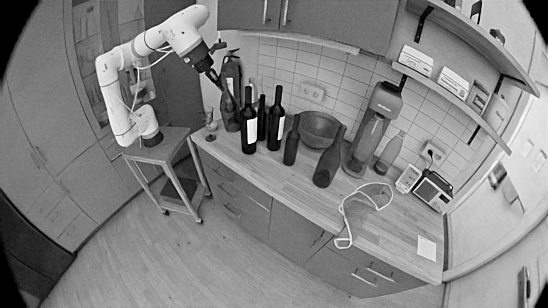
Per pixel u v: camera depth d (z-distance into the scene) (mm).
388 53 571
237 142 862
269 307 960
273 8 452
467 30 179
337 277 881
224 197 1159
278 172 742
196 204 1294
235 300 965
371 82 706
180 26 328
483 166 446
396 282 563
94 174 851
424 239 526
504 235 389
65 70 306
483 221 816
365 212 603
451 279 860
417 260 459
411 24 410
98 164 872
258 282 1097
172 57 1103
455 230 1283
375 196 663
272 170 747
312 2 375
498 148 336
